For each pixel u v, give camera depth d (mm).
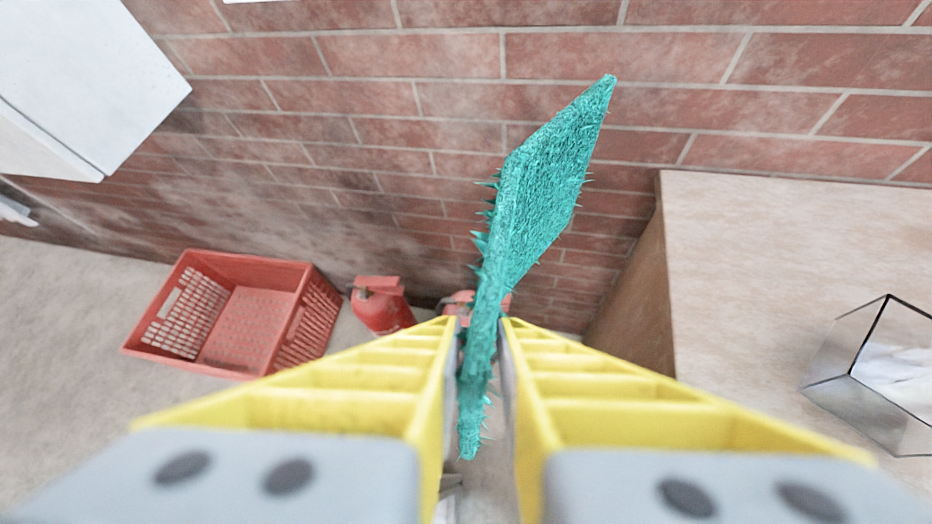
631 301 625
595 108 146
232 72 536
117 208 1105
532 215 154
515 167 112
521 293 974
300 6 426
